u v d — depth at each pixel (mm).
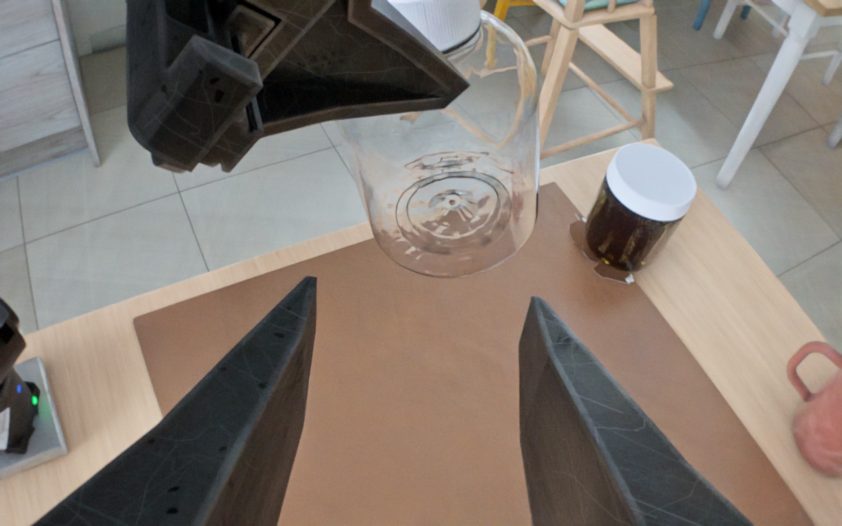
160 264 1630
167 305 520
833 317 1779
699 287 593
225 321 517
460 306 551
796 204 2053
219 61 79
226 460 65
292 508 437
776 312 587
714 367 543
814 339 573
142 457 63
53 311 1508
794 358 492
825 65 2696
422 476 462
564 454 82
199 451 65
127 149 1854
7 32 1358
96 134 1881
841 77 2659
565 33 1495
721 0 2891
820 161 2224
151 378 480
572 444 80
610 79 2312
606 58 1847
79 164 1802
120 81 2037
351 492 449
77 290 1553
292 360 83
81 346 487
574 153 2042
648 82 1753
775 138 2259
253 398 74
